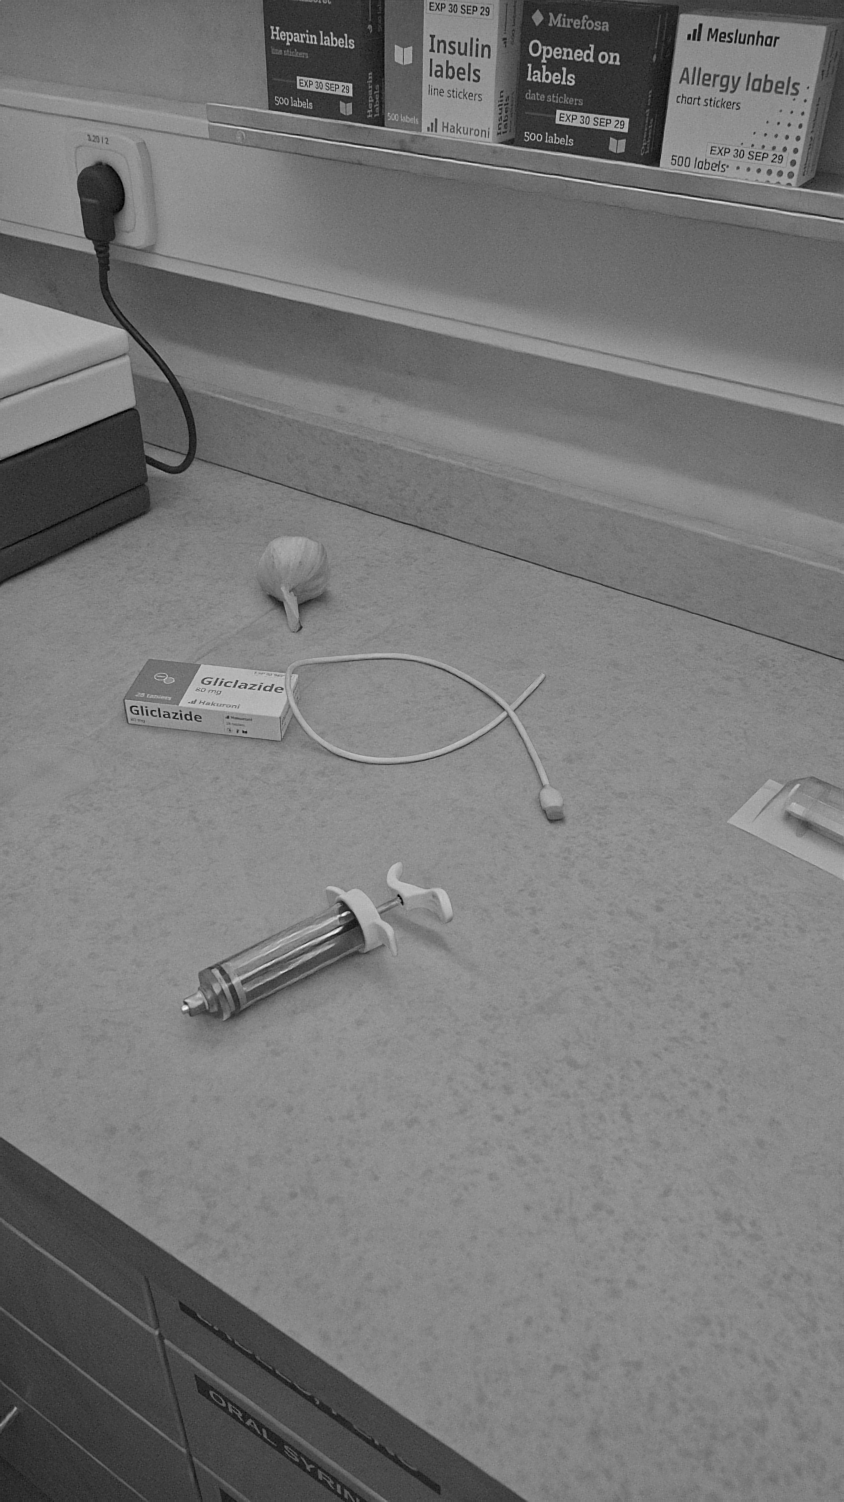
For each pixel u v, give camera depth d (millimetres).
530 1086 551
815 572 825
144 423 1118
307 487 1046
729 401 817
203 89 918
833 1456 426
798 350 723
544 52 688
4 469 867
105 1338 715
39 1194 537
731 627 884
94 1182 507
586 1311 467
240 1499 737
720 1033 579
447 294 836
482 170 708
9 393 847
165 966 606
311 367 1002
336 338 972
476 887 657
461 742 756
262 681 778
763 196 630
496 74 712
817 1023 585
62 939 619
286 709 763
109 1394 782
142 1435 790
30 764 735
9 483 875
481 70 714
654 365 779
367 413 995
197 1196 503
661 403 846
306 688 808
